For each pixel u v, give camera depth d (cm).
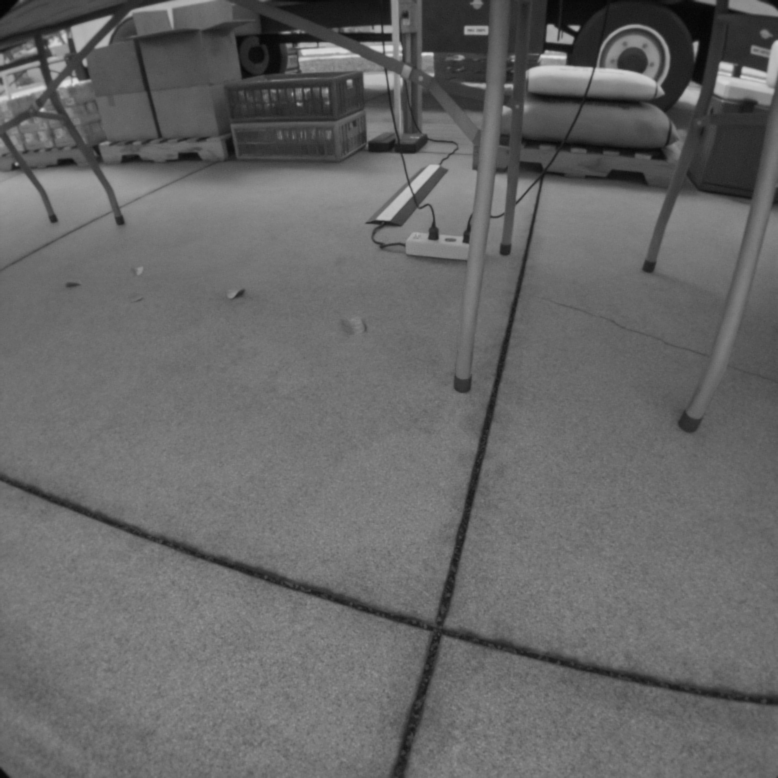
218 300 116.6
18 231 174.4
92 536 63.4
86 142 258.0
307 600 56.1
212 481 71.1
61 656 50.0
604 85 170.7
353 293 116.9
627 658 49.0
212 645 51.8
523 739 43.5
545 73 174.7
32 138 270.1
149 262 138.0
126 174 233.9
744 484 66.6
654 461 71.1
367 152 238.0
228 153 247.0
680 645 49.5
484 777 41.1
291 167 219.6
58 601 55.6
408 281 121.0
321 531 63.7
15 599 55.4
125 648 51.2
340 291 118.0
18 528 64.3
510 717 45.2
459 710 46.0
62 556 60.8
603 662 48.9
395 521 64.5
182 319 109.9
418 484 69.4
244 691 47.9
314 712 46.3
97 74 230.1
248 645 51.8
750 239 59.8
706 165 173.7
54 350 102.0
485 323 103.9
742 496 64.9
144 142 246.3
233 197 185.5
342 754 43.1
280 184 196.8
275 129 220.4
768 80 155.5
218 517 65.9
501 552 60.3
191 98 225.4
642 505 64.9
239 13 356.8
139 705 46.3
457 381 84.1
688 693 45.4
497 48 59.4
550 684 47.5
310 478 71.0
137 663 49.9
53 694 46.5
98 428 81.1
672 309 106.7
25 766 39.5
